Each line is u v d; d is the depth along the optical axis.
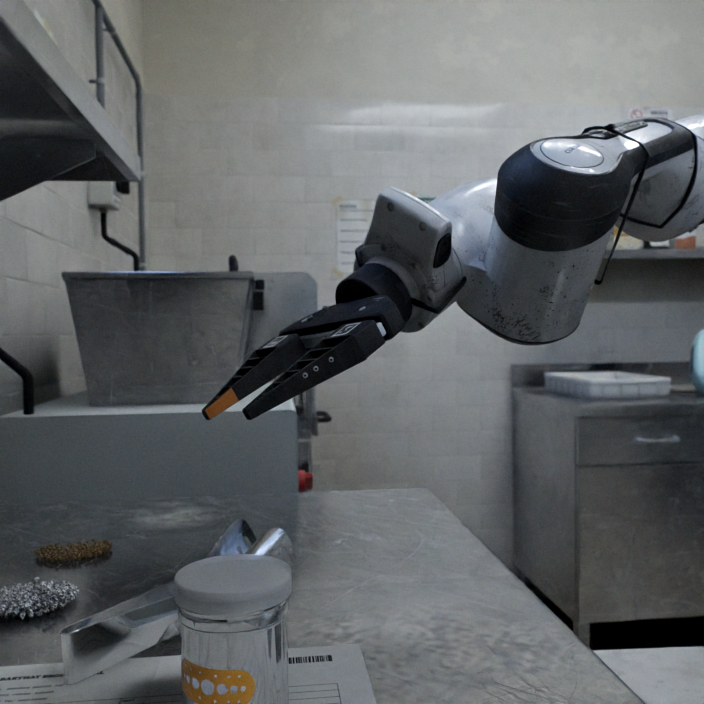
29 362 1.337
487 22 2.812
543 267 0.554
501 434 2.868
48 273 1.460
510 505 2.882
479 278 0.612
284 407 1.132
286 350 0.573
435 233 0.538
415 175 2.797
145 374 1.200
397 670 0.496
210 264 2.716
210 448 1.084
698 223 0.735
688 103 2.918
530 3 2.830
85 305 1.186
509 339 0.622
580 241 0.533
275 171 2.734
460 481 2.854
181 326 1.205
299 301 1.832
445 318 2.828
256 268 2.736
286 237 2.746
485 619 0.582
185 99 2.687
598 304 2.900
